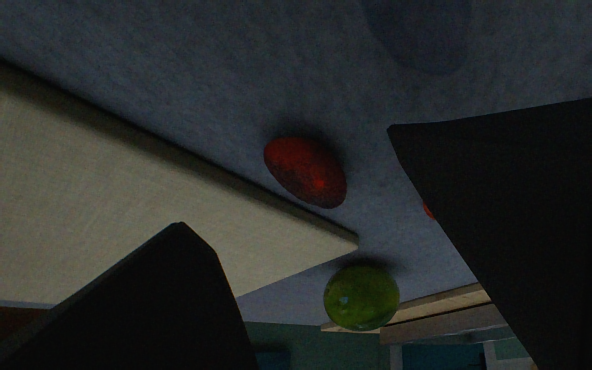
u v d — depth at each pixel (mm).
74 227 118
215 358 56
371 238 181
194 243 68
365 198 138
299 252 164
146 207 110
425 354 2561
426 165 64
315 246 159
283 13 65
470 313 381
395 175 124
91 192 99
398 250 205
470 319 379
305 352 2140
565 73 86
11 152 80
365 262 221
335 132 99
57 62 70
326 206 120
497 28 73
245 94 82
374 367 2696
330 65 77
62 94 75
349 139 102
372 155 111
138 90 78
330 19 67
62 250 134
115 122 83
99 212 110
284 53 73
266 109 88
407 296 344
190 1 61
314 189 105
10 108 68
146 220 118
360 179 124
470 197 52
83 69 72
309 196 110
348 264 221
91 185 96
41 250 132
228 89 80
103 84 76
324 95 85
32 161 84
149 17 63
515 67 83
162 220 119
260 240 145
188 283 59
